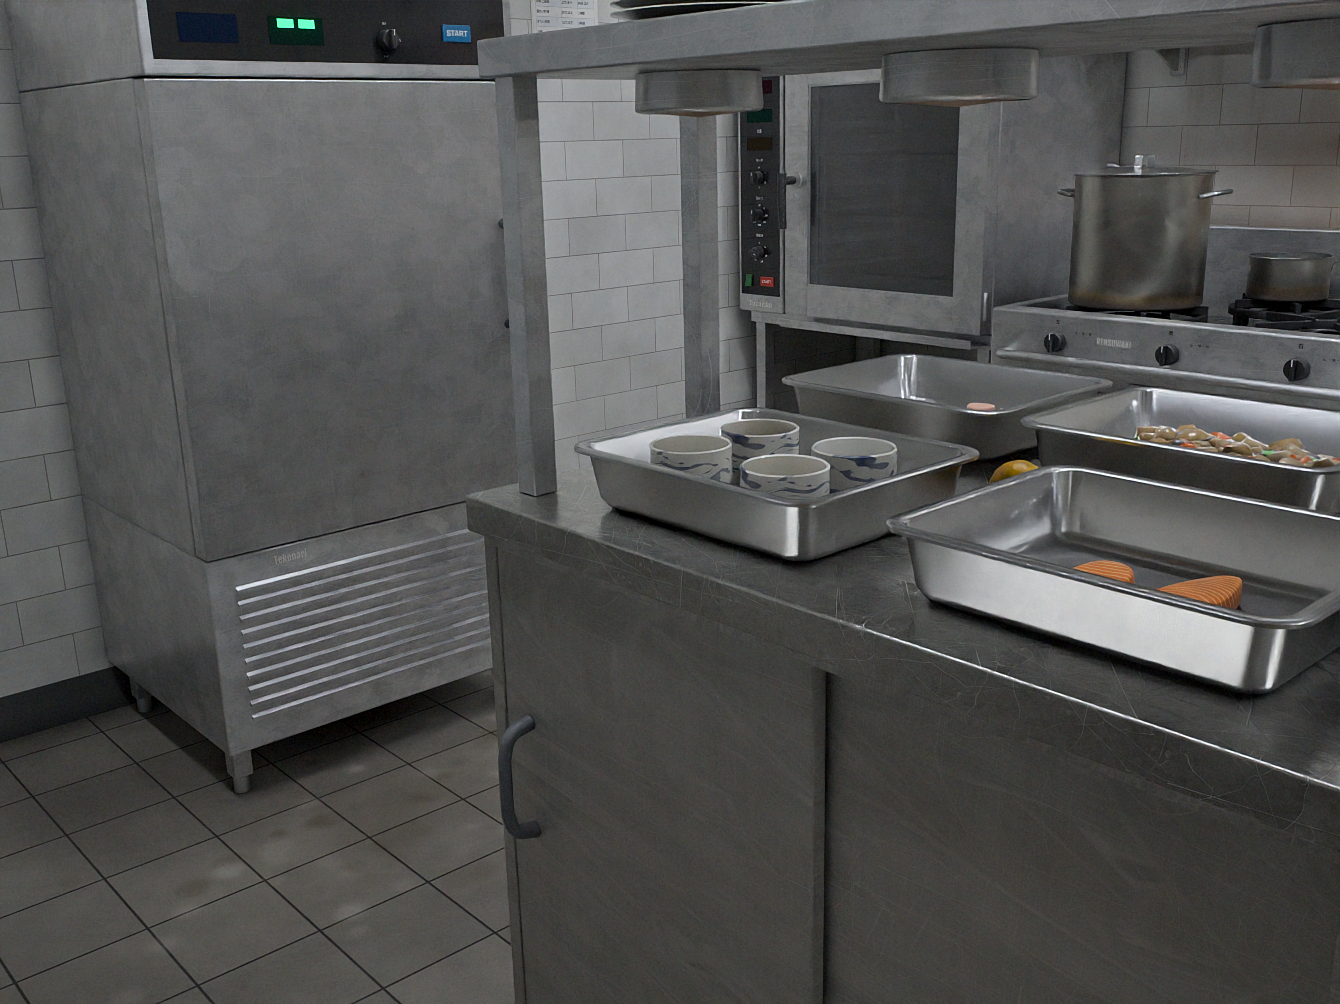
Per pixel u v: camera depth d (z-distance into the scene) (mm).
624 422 3731
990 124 3099
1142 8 740
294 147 2228
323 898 2140
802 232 3608
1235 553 1038
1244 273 3267
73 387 2631
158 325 2208
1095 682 858
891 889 1057
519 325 1293
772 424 1354
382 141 2336
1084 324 2869
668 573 1123
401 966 1958
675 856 1238
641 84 1200
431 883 2175
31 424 2652
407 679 2609
